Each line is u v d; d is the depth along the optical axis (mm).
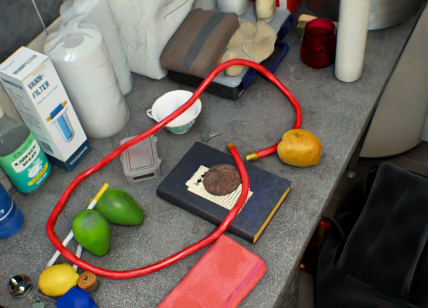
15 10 986
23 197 1101
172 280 936
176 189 1024
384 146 2065
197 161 1064
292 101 1156
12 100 1013
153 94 1248
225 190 989
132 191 1074
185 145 1133
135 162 1086
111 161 1132
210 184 996
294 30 1329
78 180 1096
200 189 1014
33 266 992
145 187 1076
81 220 928
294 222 978
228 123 1158
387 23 1268
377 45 1254
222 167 1015
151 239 996
